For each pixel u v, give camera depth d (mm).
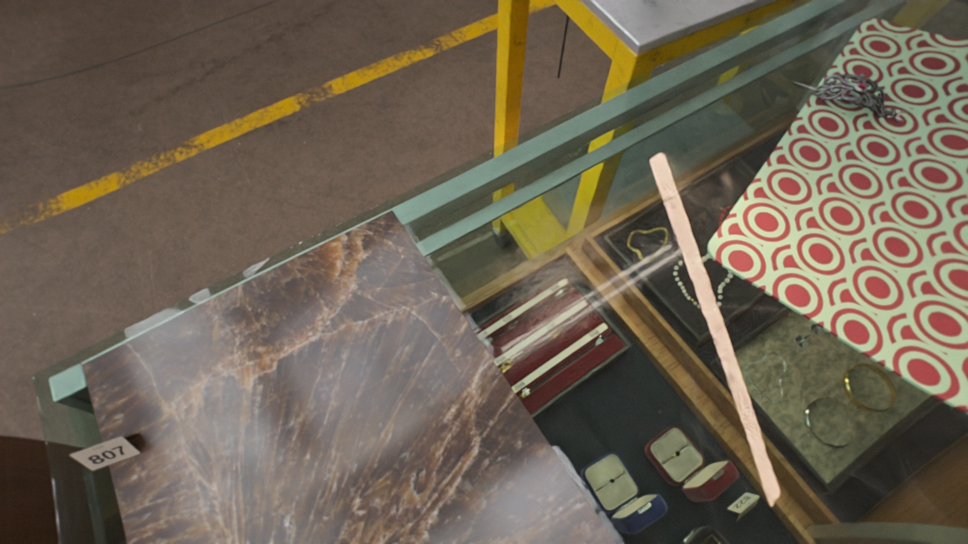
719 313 779
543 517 387
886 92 611
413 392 432
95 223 1621
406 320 463
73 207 1649
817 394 720
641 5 685
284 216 1639
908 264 496
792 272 490
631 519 574
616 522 601
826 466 673
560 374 714
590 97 1907
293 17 2116
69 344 1425
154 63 1982
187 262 1555
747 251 501
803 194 535
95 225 1617
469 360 445
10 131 1800
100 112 1854
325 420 420
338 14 2126
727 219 519
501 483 398
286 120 1838
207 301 471
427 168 1740
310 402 427
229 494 392
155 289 1510
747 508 641
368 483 398
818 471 670
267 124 1828
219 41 2044
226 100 1884
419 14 2129
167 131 1810
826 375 733
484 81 1944
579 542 379
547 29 2090
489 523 385
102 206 1653
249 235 1603
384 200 1673
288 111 1859
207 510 386
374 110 1866
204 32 2071
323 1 2168
